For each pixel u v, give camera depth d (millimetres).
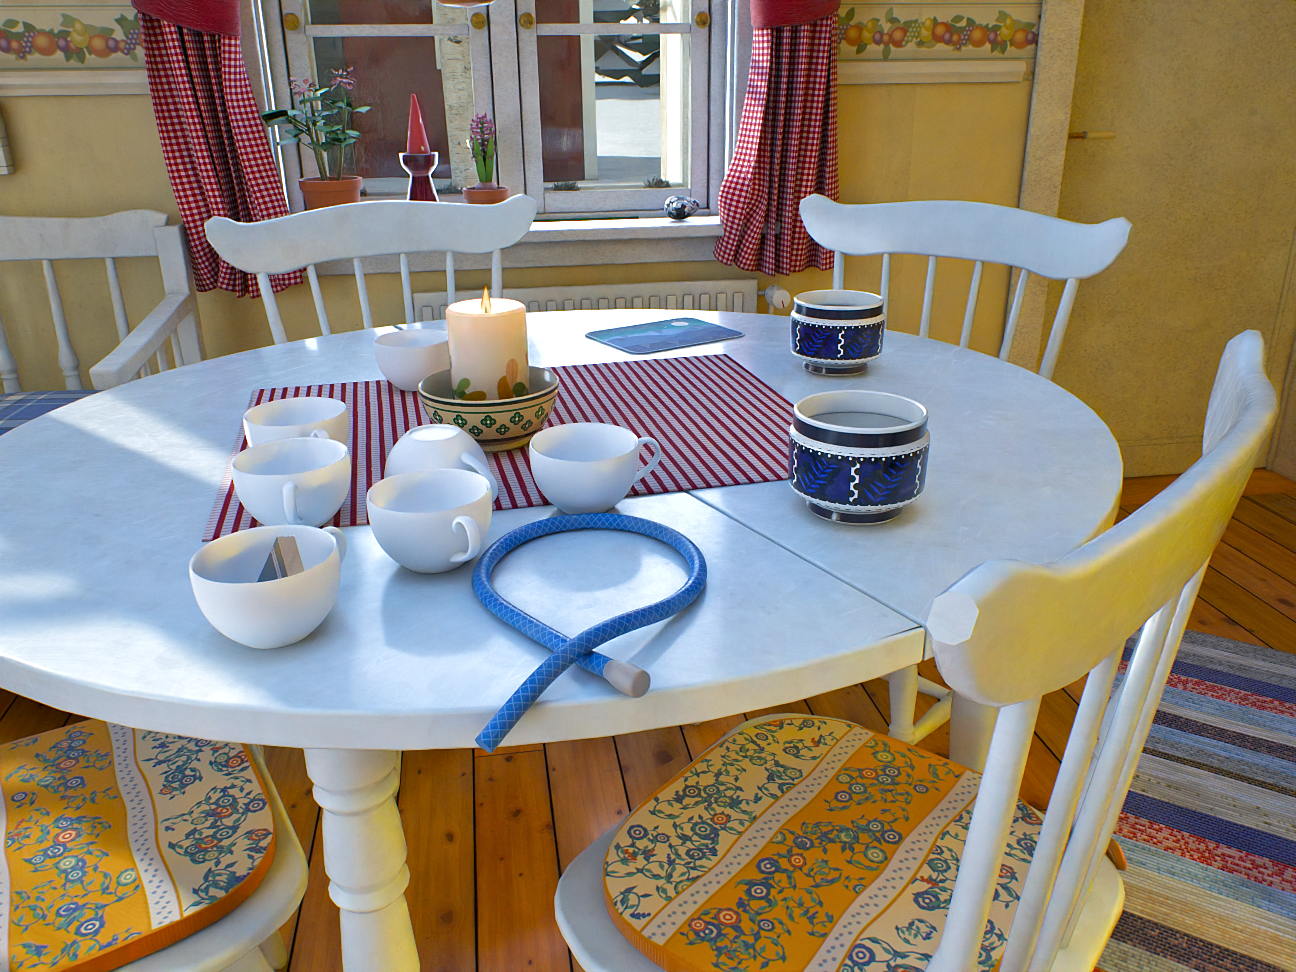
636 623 746
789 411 1271
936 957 660
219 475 1094
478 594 816
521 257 2393
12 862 966
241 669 734
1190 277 2881
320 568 742
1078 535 928
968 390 1353
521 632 773
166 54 2073
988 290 2625
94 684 720
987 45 2406
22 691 757
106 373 1705
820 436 920
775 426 1217
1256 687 2043
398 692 704
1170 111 2700
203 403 1338
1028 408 1278
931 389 1359
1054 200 2546
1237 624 2287
